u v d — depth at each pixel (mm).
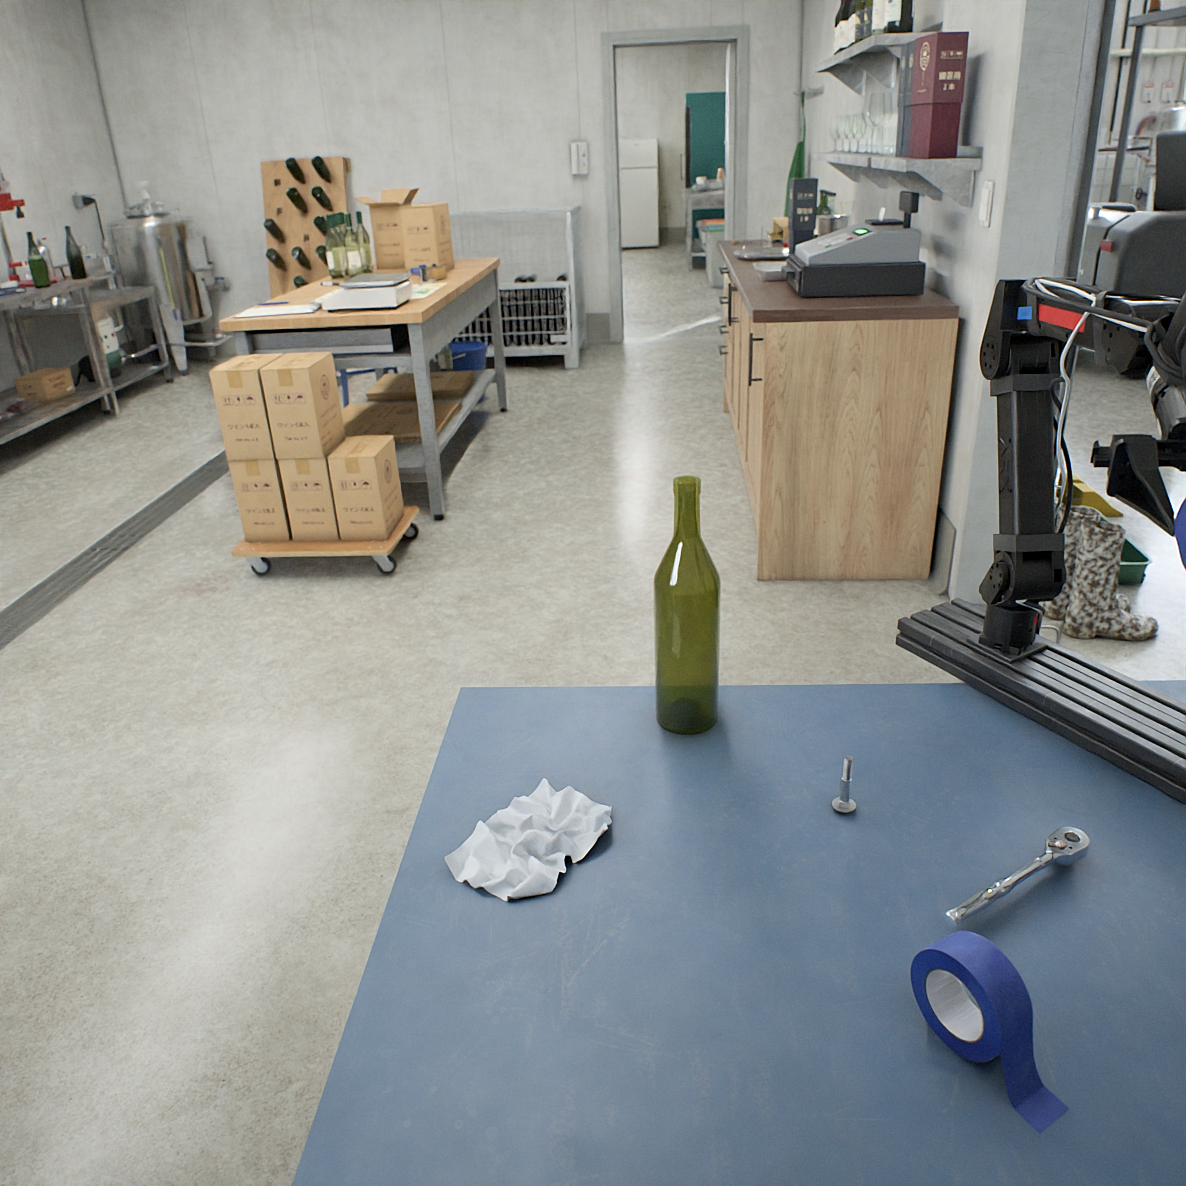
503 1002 774
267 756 2467
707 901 868
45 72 6103
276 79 6627
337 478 3381
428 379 3727
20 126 5874
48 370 5636
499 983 793
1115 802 962
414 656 2922
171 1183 1419
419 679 2794
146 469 4864
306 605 3288
